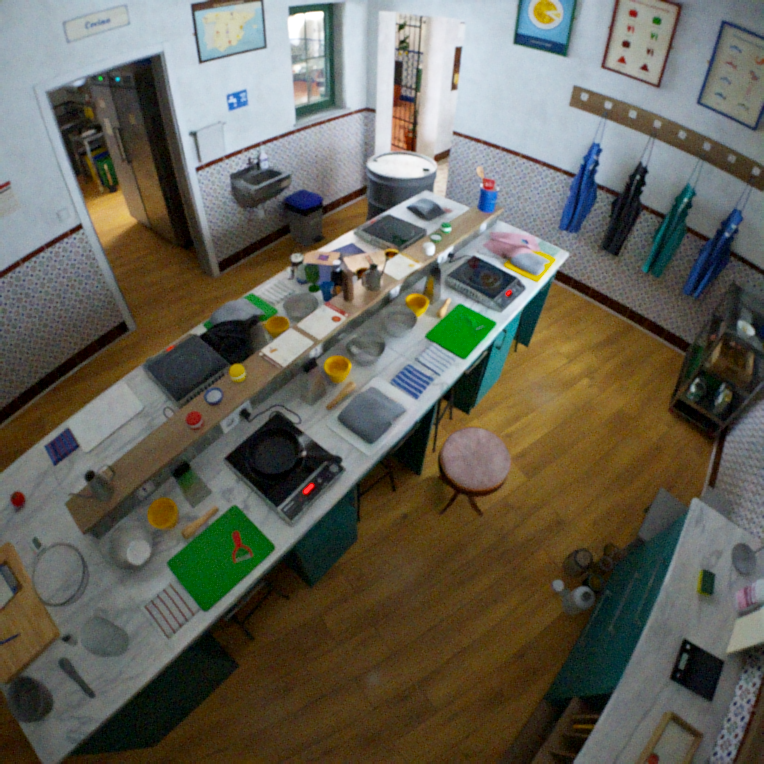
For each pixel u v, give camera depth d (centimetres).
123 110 315.3
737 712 95.7
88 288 289.4
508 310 228.0
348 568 227.0
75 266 271.5
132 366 316.5
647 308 343.9
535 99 300.8
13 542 136.2
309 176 410.5
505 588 219.9
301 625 206.2
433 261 242.6
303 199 389.7
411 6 307.4
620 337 350.3
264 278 387.1
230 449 169.9
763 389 236.7
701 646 117.7
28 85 177.8
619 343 345.4
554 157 322.8
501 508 250.9
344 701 182.3
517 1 253.7
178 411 164.5
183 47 240.6
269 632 202.9
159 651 118.9
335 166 430.1
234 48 269.3
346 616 210.2
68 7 165.9
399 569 227.3
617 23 220.1
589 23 233.3
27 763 137.8
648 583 155.5
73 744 94.1
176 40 233.4
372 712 179.1
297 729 172.3
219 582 134.8
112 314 318.7
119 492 140.8
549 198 349.1
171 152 298.5
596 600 213.0
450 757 164.5
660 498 226.1
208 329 209.5
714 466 260.9
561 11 239.0
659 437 283.7
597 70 253.6
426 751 166.7
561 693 158.3
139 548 141.0
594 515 246.7
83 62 196.0
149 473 146.5
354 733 172.3
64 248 257.4
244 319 209.1
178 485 145.4
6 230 216.2
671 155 256.4
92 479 136.7
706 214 262.7
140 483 143.7
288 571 224.6
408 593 218.7
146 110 301.0
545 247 270.6
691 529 147.7
